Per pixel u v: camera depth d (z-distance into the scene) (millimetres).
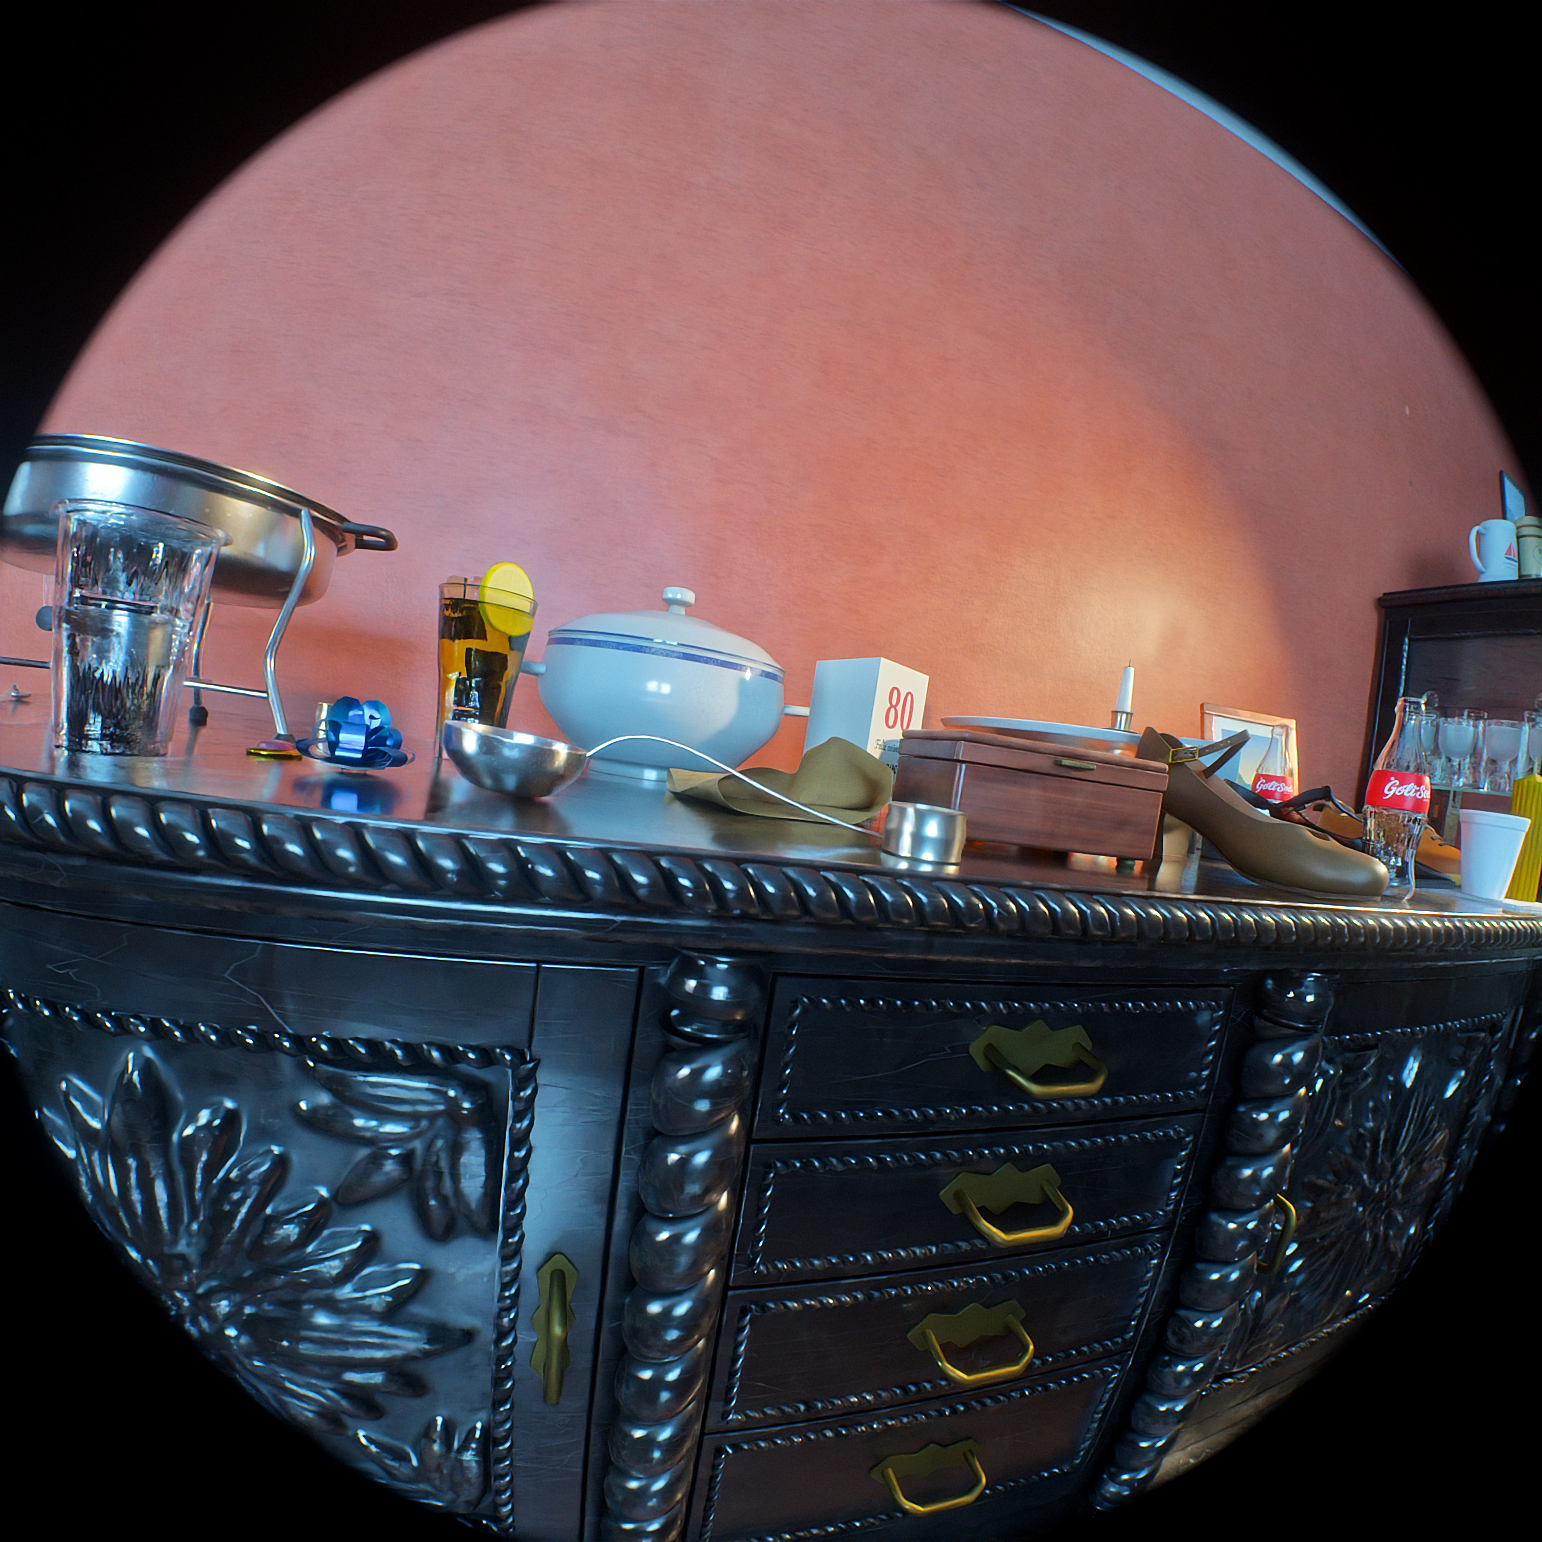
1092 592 1181
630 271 925
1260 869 503
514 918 297
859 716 670
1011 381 1106
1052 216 1106
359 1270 344
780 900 308
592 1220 372
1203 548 1247
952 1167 437
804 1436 425
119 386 750
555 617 940
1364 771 1437
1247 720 1033
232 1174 318
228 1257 316
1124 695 1003
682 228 939
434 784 398
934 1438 460
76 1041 297
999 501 1116
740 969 340
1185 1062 489
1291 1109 465
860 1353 432
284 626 447
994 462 1108
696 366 963
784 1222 406
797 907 311
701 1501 410
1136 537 1200
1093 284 1138
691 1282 341
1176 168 1179
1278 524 1302
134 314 741
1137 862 554
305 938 317
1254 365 1260
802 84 964
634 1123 375
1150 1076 480
